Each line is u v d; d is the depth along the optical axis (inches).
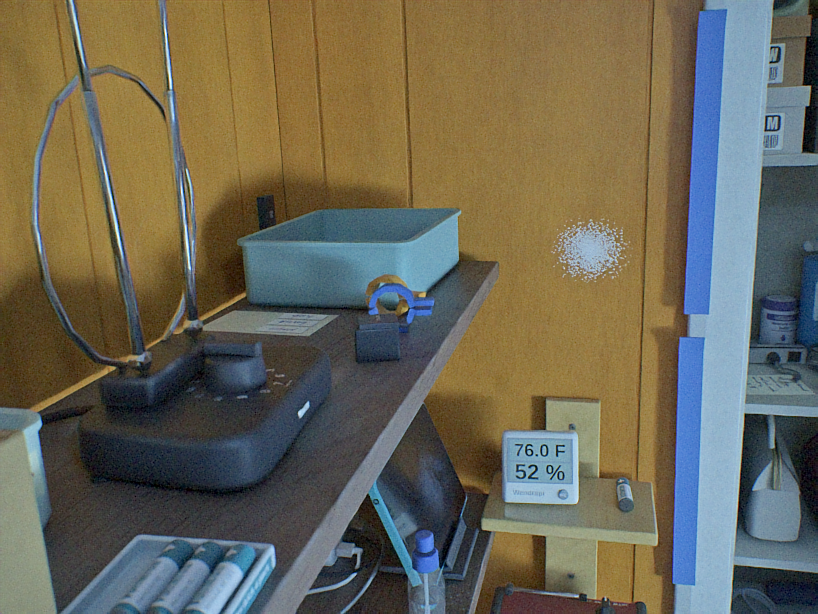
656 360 33.38
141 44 24.52
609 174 31.91
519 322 34.44
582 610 33.62
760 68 29.32
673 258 32.14
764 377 57.96
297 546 12.32
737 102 29.71
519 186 32.93
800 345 60.75
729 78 29.52
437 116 33.02
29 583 8.83
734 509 34.21
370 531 33.52
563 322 33.96
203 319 28.67
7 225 19.21
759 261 65.43
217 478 13.72
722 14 28.74
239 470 13.76
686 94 30.44
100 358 14.73
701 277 31.50
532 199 32.93
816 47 51.59
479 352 35.26
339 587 29.71
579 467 34.98
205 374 16.00
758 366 60.38
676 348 33.05
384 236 33.60
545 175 32.55
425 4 31.98
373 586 29.68
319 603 28.81
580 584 36.46
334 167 34.71
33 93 19.98
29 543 8.82
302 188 35.33
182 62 26.89
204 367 17.33
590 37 30.77
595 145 31.76
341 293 26.31
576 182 32.31
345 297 26.30
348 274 26.06
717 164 30.35
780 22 49.42
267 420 14.45
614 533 30.58
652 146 31.23
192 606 10.03
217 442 13.62
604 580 36.62
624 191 31.94
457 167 33.37
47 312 20.65
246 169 31.82
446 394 36.18
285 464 15.18
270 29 33.77
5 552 8.45
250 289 27.26
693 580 34.91
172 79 16.30
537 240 33.32
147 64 24.86
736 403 32.72
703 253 31.24
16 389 19.62
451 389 36.05
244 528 12.92
